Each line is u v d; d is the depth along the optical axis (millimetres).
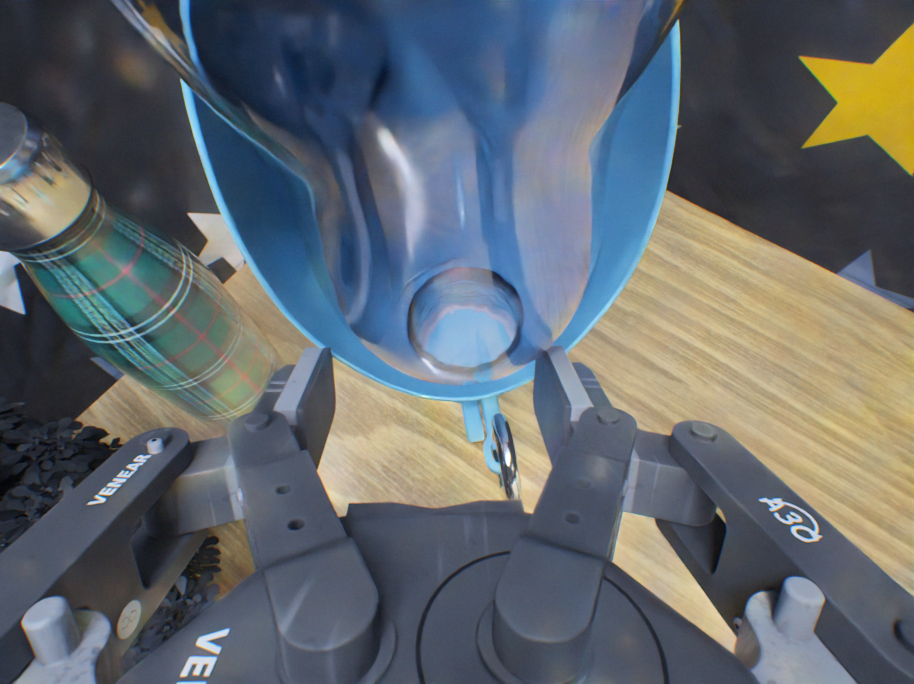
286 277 147
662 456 116
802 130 385
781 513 93
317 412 139
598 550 78
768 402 411
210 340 292
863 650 73
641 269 466
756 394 414
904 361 421
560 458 98
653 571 364
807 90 364
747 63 374
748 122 405
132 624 96
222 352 305
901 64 322
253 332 339
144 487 97
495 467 187
